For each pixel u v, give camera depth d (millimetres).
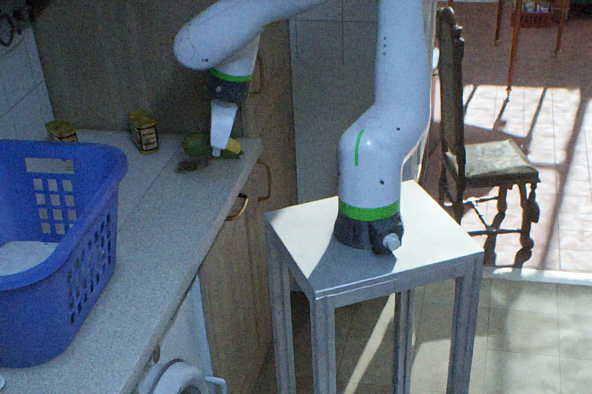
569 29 5436
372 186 1691
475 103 4601
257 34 1667
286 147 2775
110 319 1677
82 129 2392
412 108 1763
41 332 1513
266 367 2941
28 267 1746
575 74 4853
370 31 2595
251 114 2299
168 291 1743
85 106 2349
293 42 2668
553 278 3274
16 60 2180
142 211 2009
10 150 1788
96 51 2237
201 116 2292
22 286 1385
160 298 1725
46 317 1497
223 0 1647
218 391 2282
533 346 2964
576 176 3910
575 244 3462
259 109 2376
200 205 2019
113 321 1671
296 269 1768
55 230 1865
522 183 3248
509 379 2835
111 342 1618
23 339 1506
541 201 3746
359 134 1648
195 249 1866
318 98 2769
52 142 1773
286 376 2202
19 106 2216
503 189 3587
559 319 3078
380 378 2869
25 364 1559
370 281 1696
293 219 1888
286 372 2194
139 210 2014
